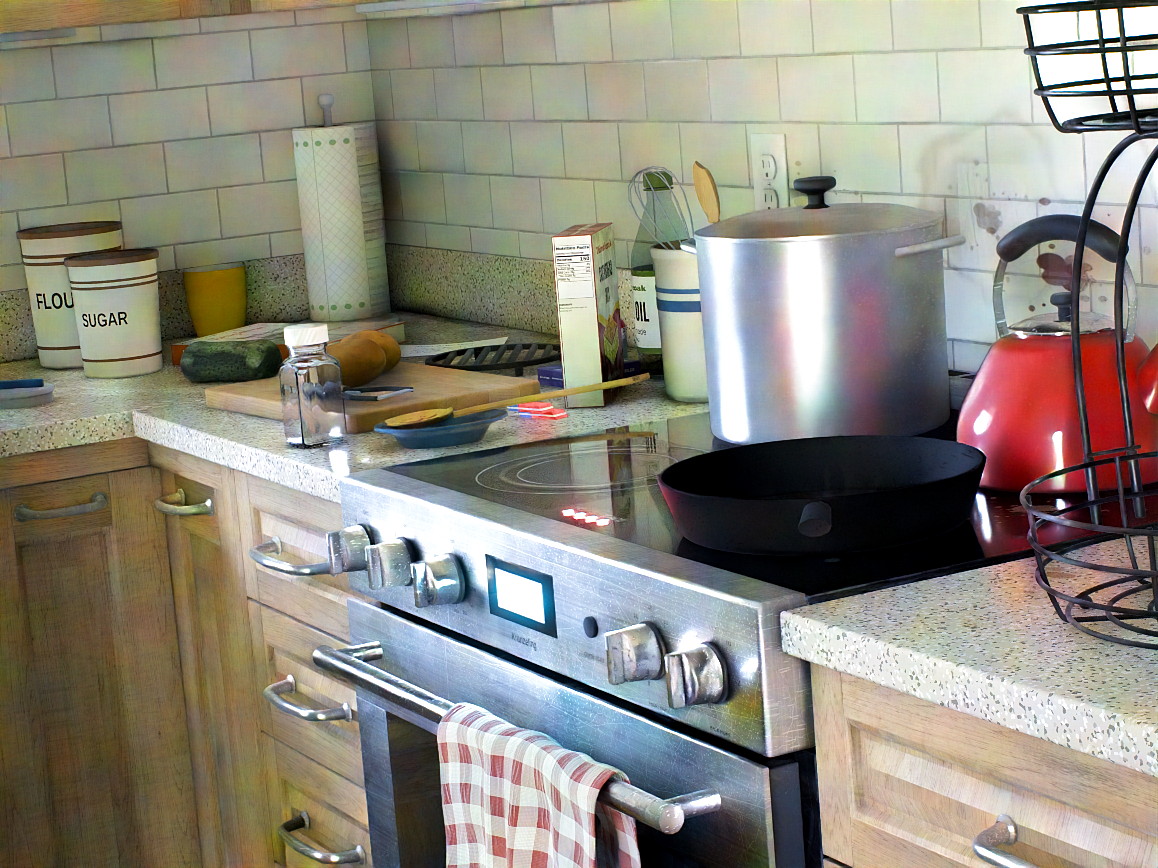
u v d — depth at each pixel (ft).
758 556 6.540
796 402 7.949
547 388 9.773
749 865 6.213
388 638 7.982
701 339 9.080
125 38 12.064
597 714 6.804
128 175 12.144
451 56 11.867
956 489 6.541
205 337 11.490
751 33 9.610
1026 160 8.295
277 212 12.524
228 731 10.068
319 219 12.073
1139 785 5.071
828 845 6.130
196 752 10.443
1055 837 5.344
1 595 10.053
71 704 10.243
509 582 7.178
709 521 6.571
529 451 8.339
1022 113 8.277
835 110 9.202
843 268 7.854
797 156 9.462
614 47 10.528
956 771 5.662
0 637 10.069
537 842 6.784
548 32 11.007
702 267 8.151
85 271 10.982
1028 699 5.222
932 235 8.031
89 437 10.008
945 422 8.250
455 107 11.910
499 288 11.701
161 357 11.208
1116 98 7.867
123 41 12.061
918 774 5.771
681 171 10.207
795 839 6.208
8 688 10.107
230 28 12.307
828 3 9.140
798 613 5.986
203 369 10.643
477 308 11.934
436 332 11.741
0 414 10.263
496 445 8.601
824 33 9.190
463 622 7.501
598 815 6.784
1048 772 5.326
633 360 9.860
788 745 6.107
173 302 12.278
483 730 6.944
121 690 10.361
